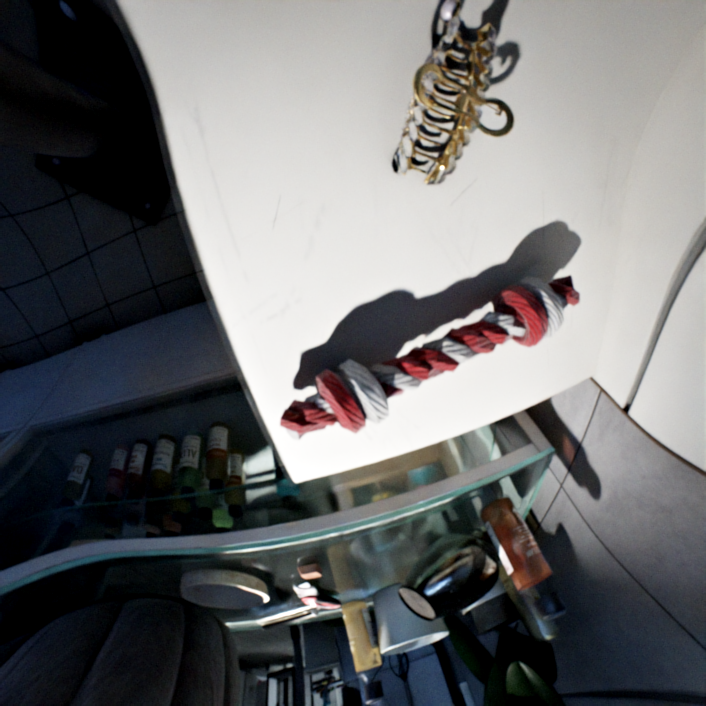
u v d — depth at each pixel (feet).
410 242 0.619
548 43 0.456
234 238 0.554
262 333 0.652
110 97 2.364
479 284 0.691
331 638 9.707
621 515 0.934
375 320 0.686
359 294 0.652
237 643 11.638
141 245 3.228
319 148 0.507
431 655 5.923
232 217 0.536
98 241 3.056
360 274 0.632
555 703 1.040
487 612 1.483
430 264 0.648
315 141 0.499
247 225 0.548
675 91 0.528
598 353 0.906
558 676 1.634
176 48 0.374
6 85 1.171
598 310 0.812
